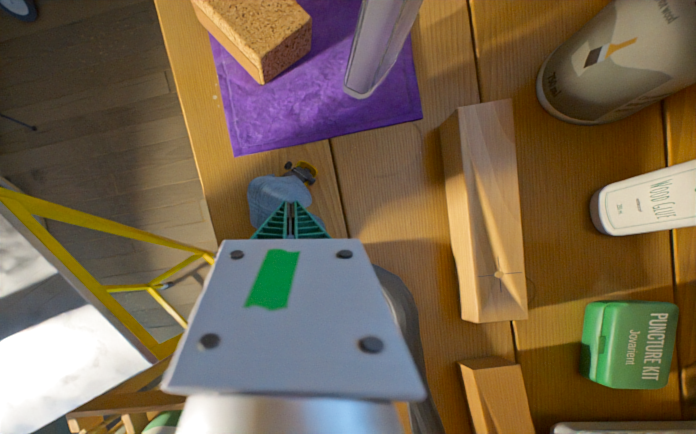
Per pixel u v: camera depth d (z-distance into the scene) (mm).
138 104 1104
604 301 204
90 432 347
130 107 1109
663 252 203
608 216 192
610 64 157
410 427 245
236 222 237
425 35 201
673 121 191
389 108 208
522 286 196
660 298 208
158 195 1148
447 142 201
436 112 207
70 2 1078
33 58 1126
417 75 205
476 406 218
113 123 1126
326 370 51
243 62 207
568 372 223
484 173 188
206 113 227
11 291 280
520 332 223
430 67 204
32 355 289
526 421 209
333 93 211
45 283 275
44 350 286
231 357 54
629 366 195
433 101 206
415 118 207
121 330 278
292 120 217
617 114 184
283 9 181
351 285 71
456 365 230
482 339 227
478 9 195
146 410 388
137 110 1107
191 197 1133
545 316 219
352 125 213
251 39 186
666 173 161
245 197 233
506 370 205
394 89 206
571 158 202
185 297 1199
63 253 301
